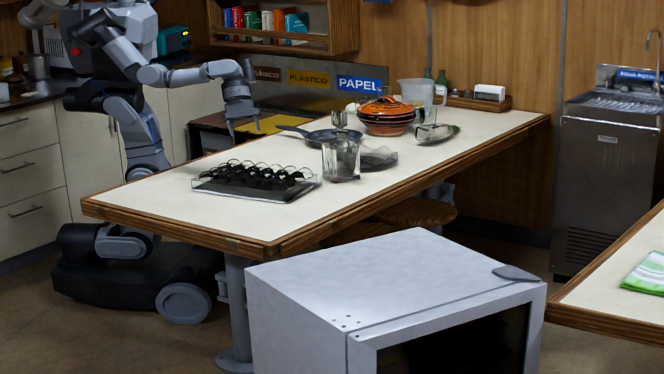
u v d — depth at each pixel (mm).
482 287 2013
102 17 2999
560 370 3081
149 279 3522
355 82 4345
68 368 3138
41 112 3830
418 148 3385
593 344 3251
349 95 4394
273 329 2097
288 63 4521
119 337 3369
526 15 3753
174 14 4831
